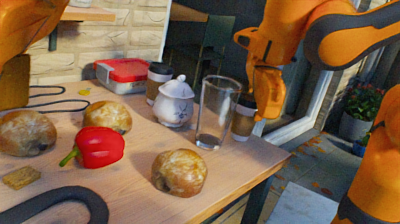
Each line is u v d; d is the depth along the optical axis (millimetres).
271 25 658
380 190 644
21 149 573
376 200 651
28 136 575
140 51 1111
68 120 734
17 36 366
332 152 2994
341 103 3589
